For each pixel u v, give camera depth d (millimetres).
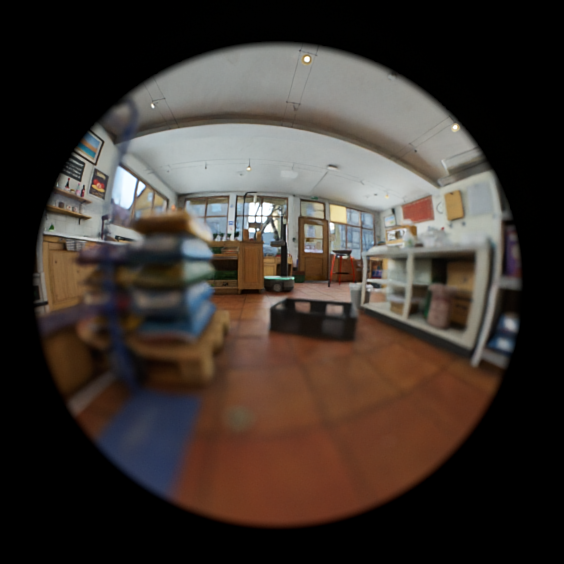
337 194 4399
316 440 275
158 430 240
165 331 512
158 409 307
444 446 147
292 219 4810
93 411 202
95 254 387
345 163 2721
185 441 236
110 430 177
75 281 876
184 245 495
